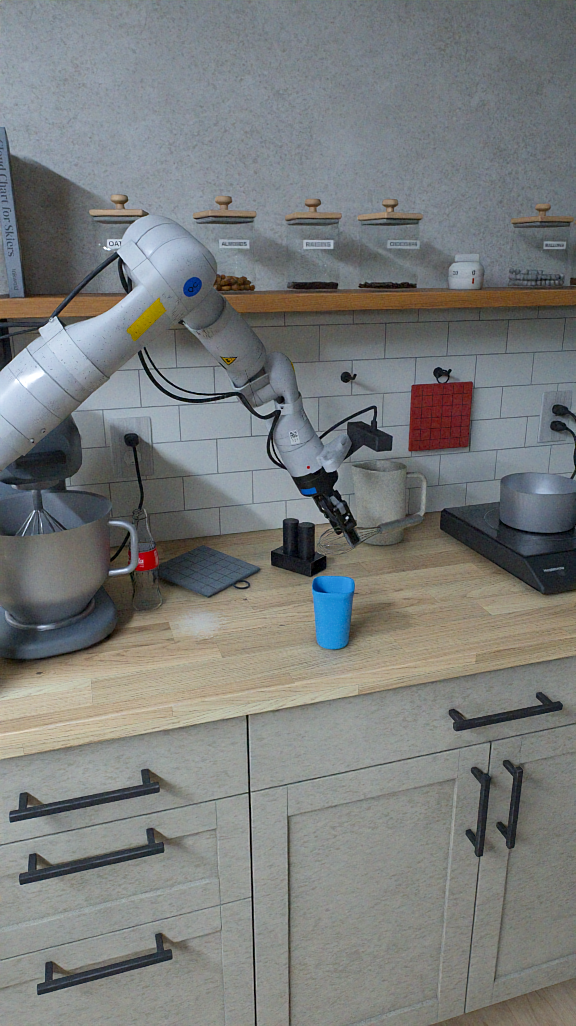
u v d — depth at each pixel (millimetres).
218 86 1315
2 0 1183
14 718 938
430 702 1124
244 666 1057
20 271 1145
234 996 1193
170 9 1256
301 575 1368
